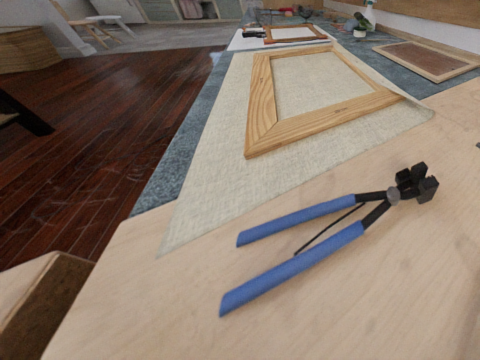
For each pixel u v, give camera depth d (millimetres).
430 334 111
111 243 142
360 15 853
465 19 595
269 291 124
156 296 119
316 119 271
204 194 178
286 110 307
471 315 119
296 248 145
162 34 2799
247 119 263
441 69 496
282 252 142
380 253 145
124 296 118
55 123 1006
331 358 102
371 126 281
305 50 575
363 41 774
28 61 1496
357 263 139
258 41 672
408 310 119
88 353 100
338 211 171
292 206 173
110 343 103
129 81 1461
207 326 110
